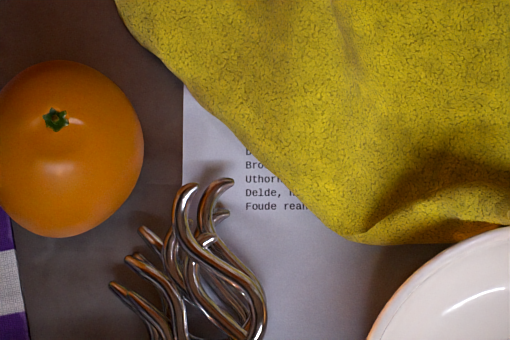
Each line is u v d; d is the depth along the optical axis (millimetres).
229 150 415
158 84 421
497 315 391
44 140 365
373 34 409
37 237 410
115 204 384
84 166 367
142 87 421
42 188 367
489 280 390
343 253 406
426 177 405
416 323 386
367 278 404
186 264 385
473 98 404
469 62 404
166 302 383
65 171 365
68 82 373
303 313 402
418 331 387
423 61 409
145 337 401
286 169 396
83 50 424
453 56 406
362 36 409
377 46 409
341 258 406
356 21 409
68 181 367
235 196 411
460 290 389
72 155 365
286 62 392
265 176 413
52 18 427
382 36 409
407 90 409
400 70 409
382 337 373
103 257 408
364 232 391
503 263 387
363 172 399
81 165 367
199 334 401
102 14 427
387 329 374
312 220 409
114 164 374
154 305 389
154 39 413
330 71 390
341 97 393
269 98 396
